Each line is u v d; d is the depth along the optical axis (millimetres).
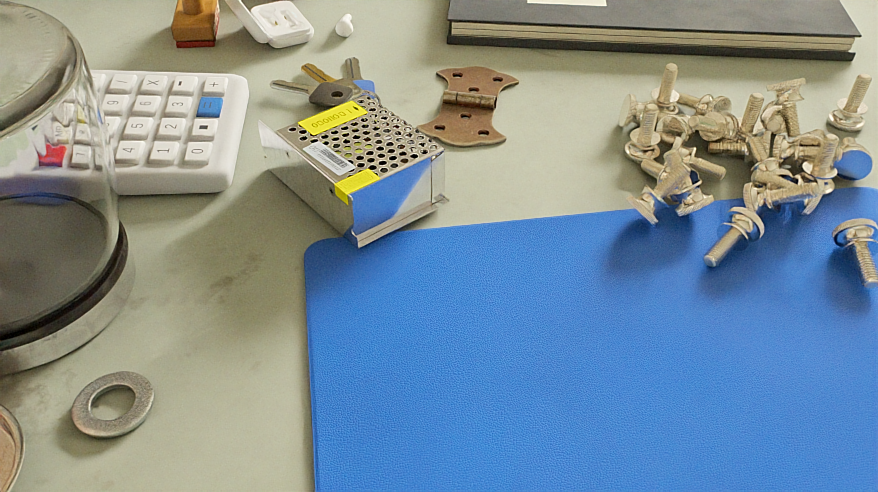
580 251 379
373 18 554
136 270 370
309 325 343
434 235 386
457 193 414
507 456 297
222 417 311
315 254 375
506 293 358
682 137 435
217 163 410
